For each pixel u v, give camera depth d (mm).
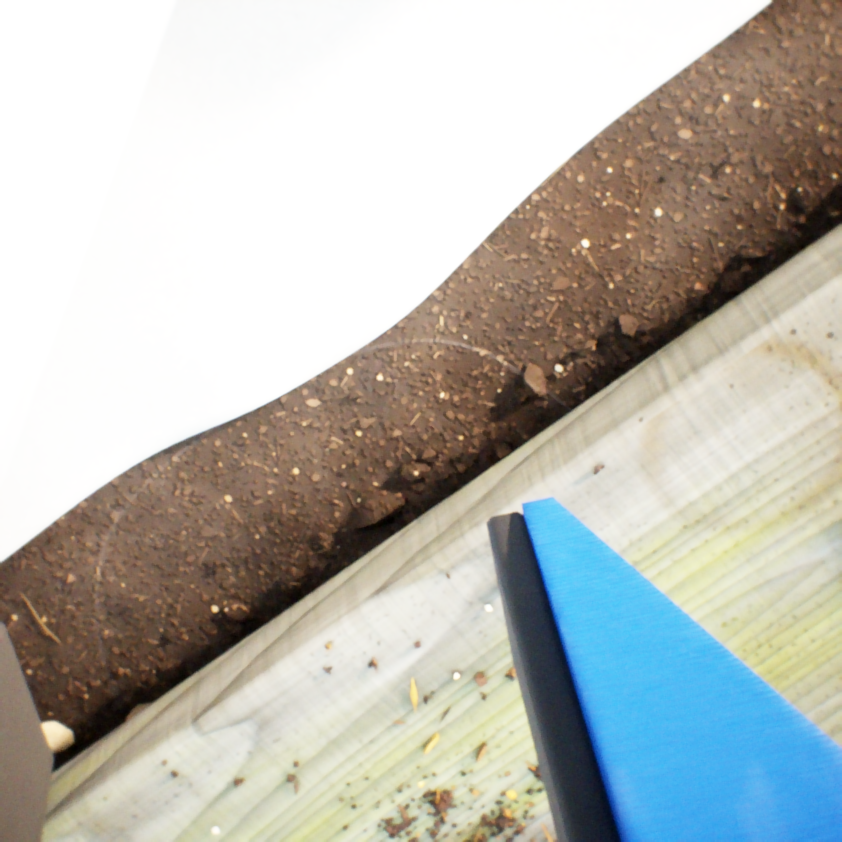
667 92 450
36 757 87
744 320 418
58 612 508
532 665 74
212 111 437
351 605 440
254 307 462
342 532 503
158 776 453
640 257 470
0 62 259
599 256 469
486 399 488
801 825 59
